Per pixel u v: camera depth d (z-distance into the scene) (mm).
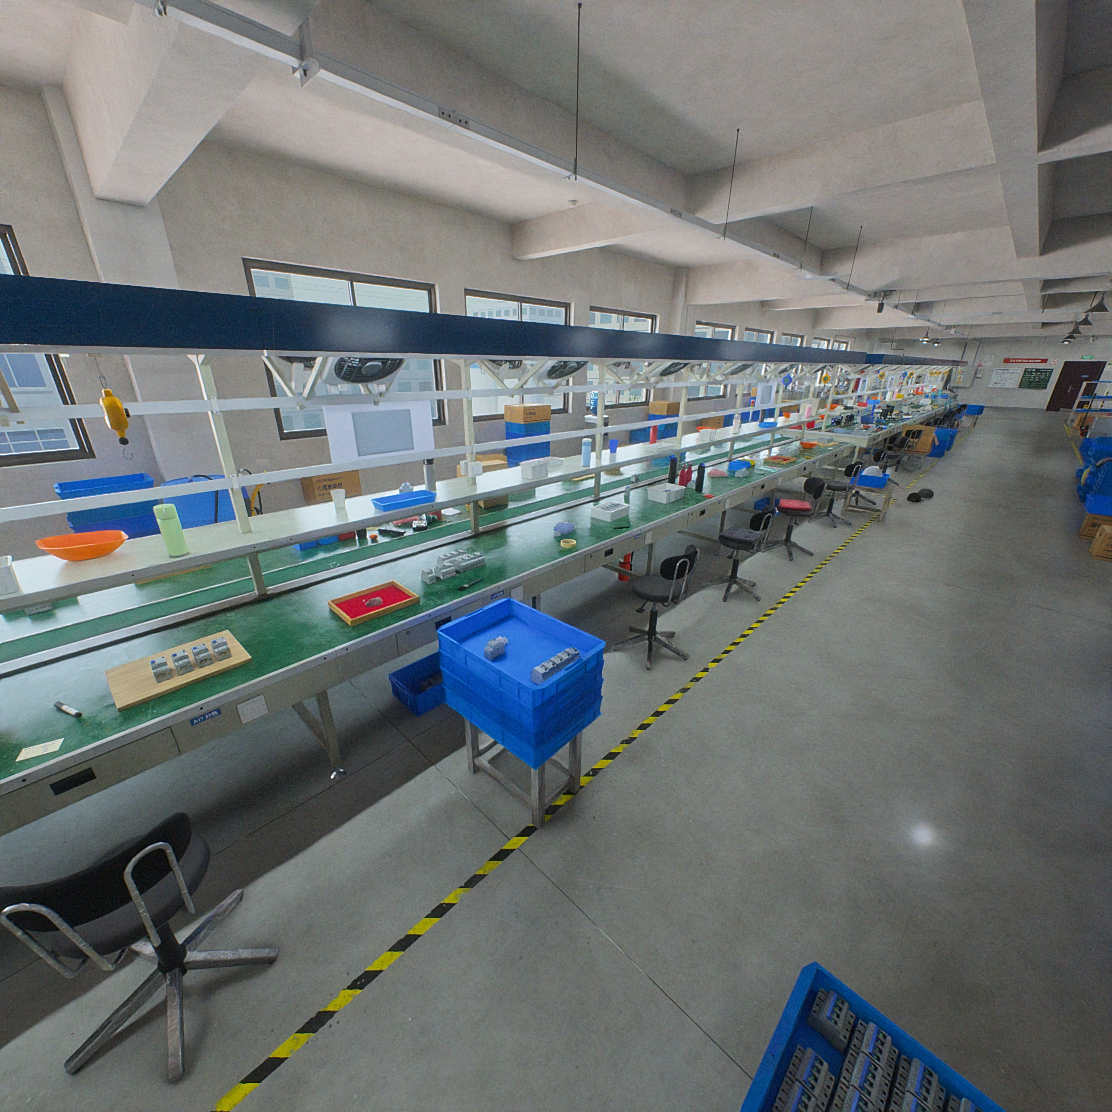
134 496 1874
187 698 1637
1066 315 11897
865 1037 1086
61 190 3635
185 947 1479
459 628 2062
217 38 1783
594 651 1852
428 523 3424
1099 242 5844
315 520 2384
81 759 1415
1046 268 6192
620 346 2831
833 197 4103
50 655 1842
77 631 2027
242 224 4462
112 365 4094
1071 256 6023
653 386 4229
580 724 1942
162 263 3975
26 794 1359
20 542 3987
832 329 17085
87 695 1646
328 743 2151
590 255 7721
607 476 4906
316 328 1640
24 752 1405
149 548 2009
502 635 2116
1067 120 3111
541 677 1761
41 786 1379
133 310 1305
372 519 2442
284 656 1875
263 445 5087
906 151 3668
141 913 1148
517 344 2279
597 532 3286
